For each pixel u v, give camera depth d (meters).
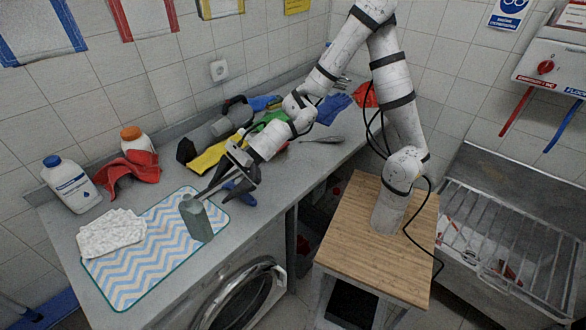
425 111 1.456
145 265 0.741
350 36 0.644
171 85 1.065
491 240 1.517
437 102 1.389
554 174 1.198
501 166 1.315
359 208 1.010
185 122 1.161
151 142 1.015
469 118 1.322
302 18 1.416
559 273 1.214
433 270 1.326
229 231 0.823
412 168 0.709
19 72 0.734
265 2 1.203
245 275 0.984
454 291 1.303
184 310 0.800
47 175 0.776
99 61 0.855
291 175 0.997
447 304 1.524
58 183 0.780
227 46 1.167
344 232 0.934
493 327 1.438
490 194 1.422
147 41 0.929
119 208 0.870
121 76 0.921
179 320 0.862
